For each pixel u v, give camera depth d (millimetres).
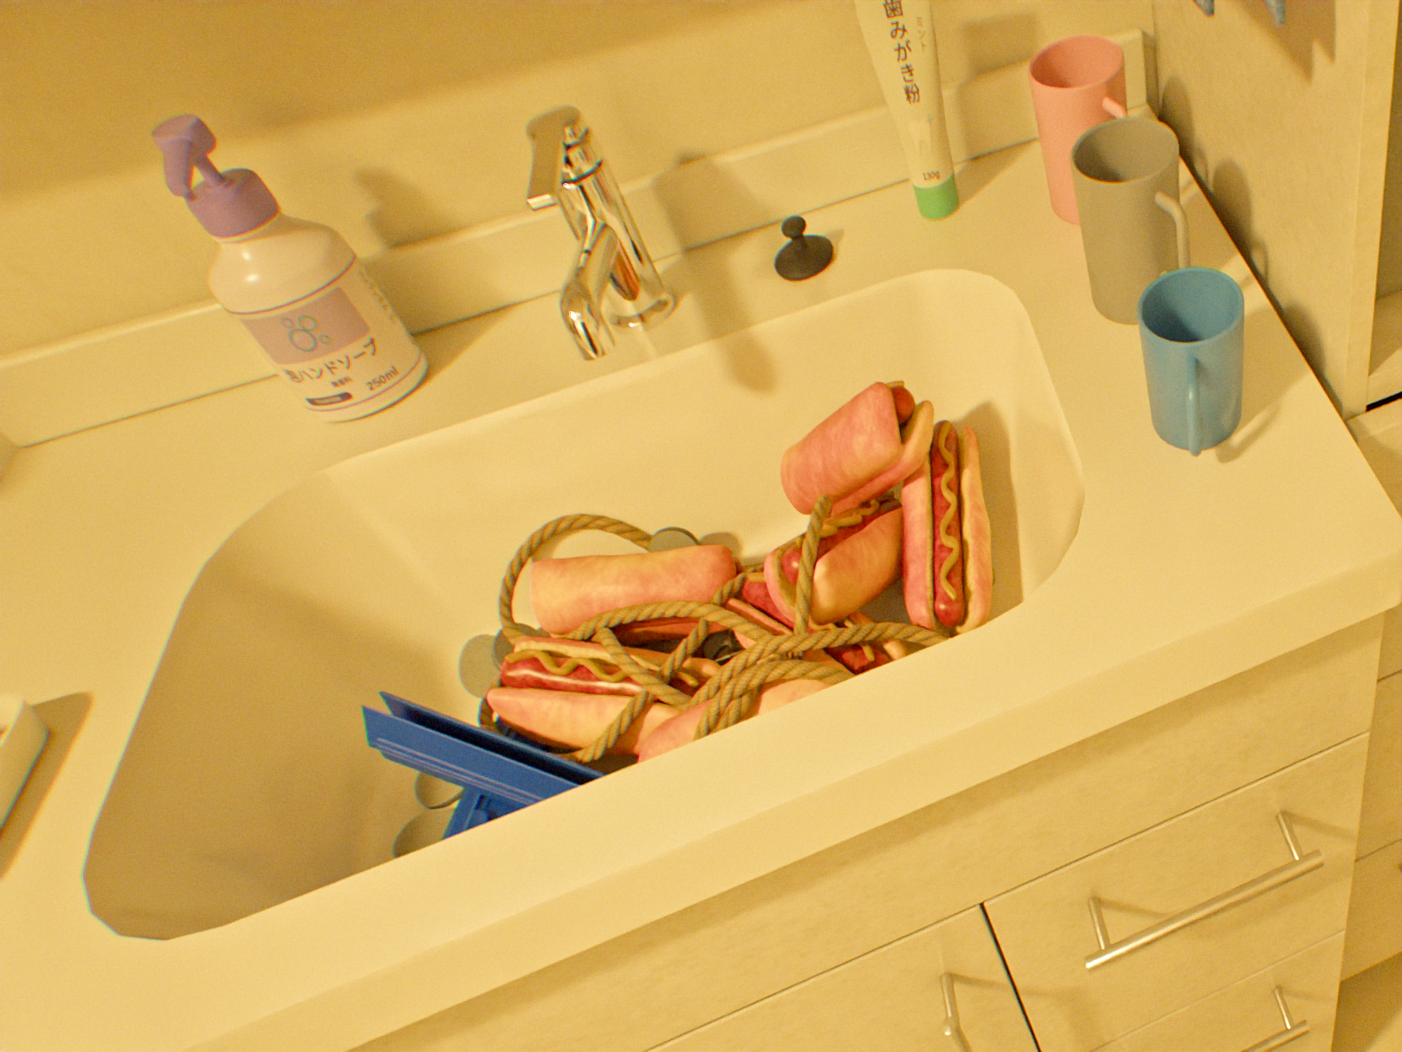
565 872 463
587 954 518
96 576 611
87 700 554
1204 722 593
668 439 710
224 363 700
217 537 622
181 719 561
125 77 605
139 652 571
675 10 677
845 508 718
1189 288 576
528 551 701
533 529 707
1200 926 757
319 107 644
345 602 669
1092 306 673
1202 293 577
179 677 569
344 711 657
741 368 705
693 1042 604
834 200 779
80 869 490
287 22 614
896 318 724
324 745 634
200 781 556
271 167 654
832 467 667
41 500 658
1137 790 611
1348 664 611
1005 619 525
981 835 581
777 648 601
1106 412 610
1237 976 840
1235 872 724
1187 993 824
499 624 724
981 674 506
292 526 647
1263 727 620
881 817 506
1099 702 513
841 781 479
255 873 562
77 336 668
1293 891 779
